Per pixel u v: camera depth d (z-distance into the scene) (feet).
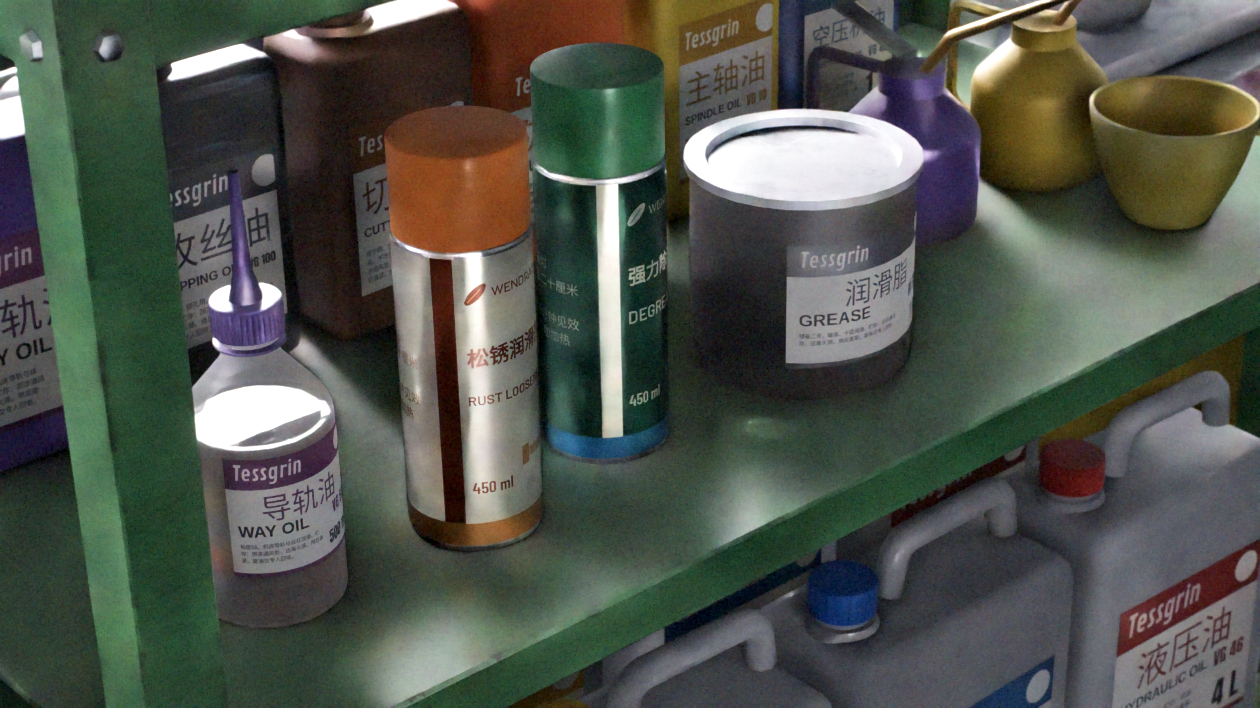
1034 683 4.829
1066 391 4.254
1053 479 4.938
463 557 3.751
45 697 3.437
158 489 2.974
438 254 3.533
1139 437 5.219
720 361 4.222
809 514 3.883
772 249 4.062
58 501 3.922
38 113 2.767
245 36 2.846
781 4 4.925
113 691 3.149
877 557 4.806
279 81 4.144
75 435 2.979
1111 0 7.437
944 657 4.577
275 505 3.475
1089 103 4.899
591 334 3.887
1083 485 4.926
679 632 5.074
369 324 4.393
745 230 4.069
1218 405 5.214
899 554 4.625
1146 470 5.093
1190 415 5.302
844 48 5.051
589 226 3.799
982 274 4.623
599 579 3.689
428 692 3.439
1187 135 4.911
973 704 4.701
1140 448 5.176
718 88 4.792
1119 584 4.931
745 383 4.202
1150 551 4.962
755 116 4.338
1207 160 4.641
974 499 4.741
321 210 4.277
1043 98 4.874
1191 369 8.910
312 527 3.524
